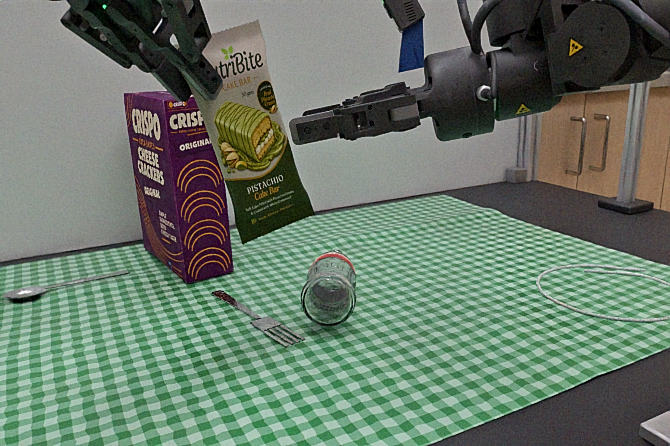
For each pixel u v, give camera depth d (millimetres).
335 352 523
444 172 1090
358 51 945
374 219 924
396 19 468
